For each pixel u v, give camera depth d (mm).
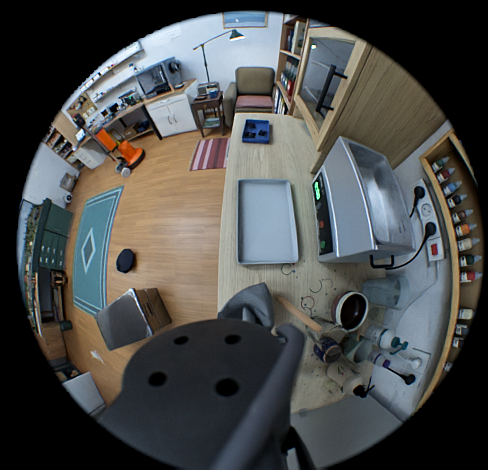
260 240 398
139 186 1429
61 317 799
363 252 197
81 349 854
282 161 463
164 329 1098
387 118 151
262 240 398
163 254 1251
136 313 803
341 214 264
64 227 1121
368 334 320
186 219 1325
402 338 243
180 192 1392
